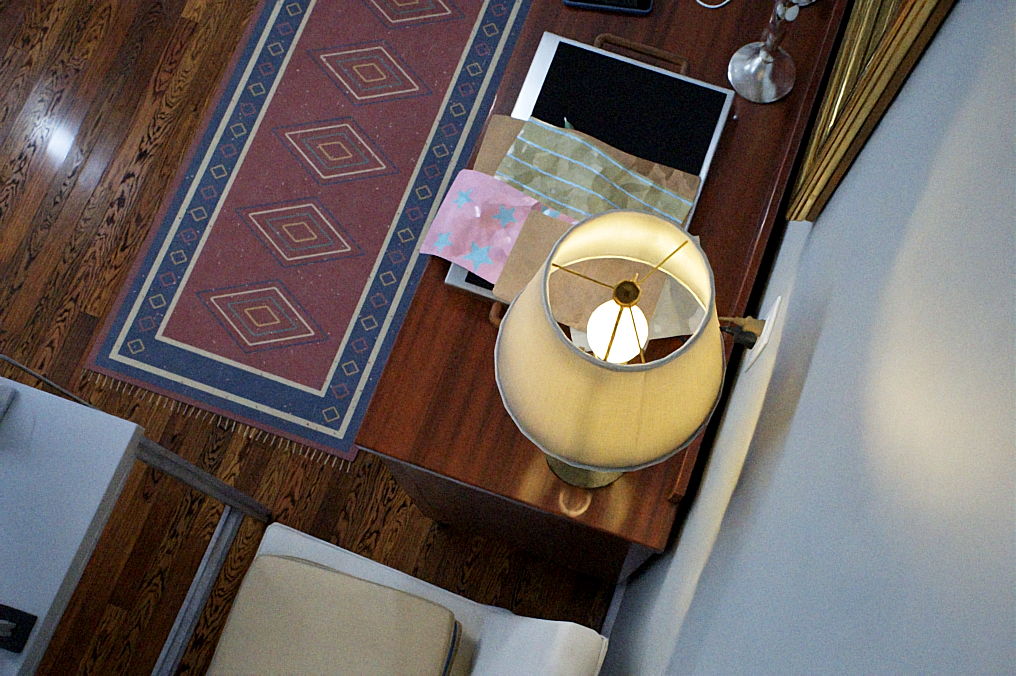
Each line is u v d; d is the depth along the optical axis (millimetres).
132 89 2466
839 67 1105
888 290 610
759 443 913
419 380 1346
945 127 615
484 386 1344
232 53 2491
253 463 2250
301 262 2358
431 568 2197
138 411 2277
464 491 1490
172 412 2277
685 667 890
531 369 847
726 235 1397
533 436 931
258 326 2321
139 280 2345
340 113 2450
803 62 1461
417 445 1325
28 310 2331
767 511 754
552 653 1203
